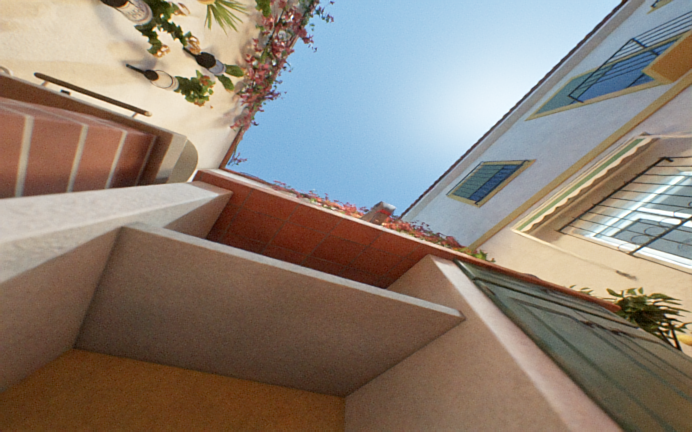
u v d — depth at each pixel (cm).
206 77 131.3
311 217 69.7
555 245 230.0
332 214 69.3
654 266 159.9
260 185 261.8
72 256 31.5
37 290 30.5
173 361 52.1
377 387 53.5
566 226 225.0
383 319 45.9
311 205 69.8
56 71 95.9
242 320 45.7
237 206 67.8
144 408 44.6
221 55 160.0
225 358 51.7
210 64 144.8
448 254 76.7
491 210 354.2
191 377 52.6
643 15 378.7
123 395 45.4
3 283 25.7
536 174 326.1
